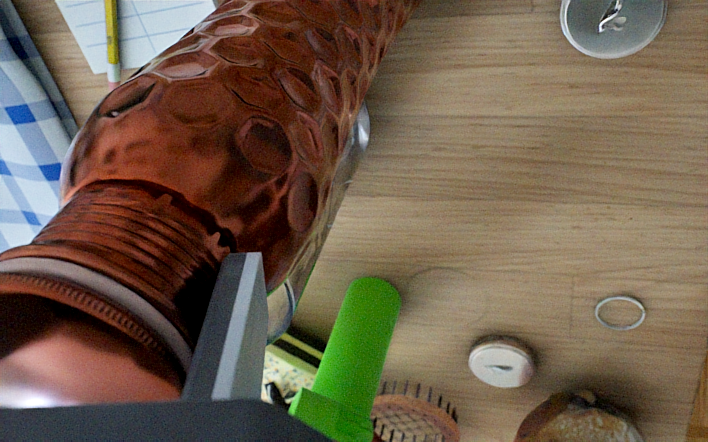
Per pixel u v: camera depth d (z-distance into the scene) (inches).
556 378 21.10
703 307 17.94
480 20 14.64
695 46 13.85
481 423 23.49
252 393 5.50
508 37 14.72
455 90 15.83
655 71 14.37
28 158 19.70
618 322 19.02
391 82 16.12
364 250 19.76
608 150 15.80
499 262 18.75
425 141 16.91
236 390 4.77
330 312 21.85
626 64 14.44
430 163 17.28
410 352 22.09
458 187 17.52
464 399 22.90
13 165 20.28
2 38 17.15
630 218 16.77
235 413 3.81
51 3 17.16
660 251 17.18
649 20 13.31
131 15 16.50
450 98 15.99
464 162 17.00
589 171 16.27
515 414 22.71
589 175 16.33
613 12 13.30
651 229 16.84
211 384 4.63
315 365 21.82
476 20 14.66
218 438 3.67
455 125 16.41
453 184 17.51
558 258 18.14
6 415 3.84
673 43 13.92
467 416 23.44
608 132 15.51
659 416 20.99
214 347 5.00
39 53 18.26
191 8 15.96
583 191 16.65
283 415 3.93
